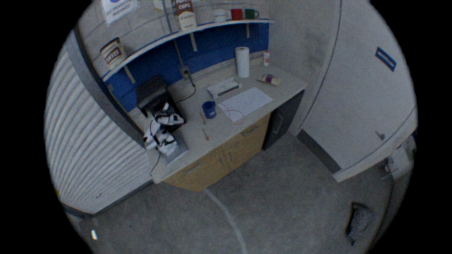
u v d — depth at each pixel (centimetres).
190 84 92.5
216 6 54.9
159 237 85.7
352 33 28.9
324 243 58.0
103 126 54.4
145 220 99.0
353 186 91.7
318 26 50.3
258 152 153.5
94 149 53.6
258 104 80.7
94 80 32.1
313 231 76.2
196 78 94.2
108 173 76.1
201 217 108.6
